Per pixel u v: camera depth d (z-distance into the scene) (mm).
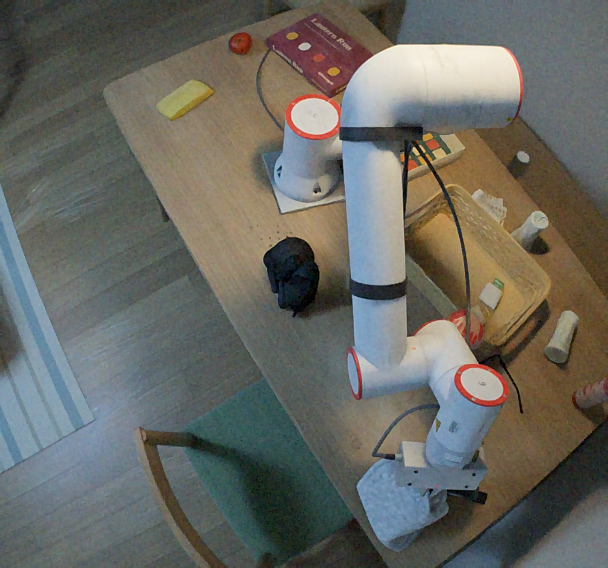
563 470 1584
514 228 1213
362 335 726
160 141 1224
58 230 1883
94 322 1763
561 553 1023
